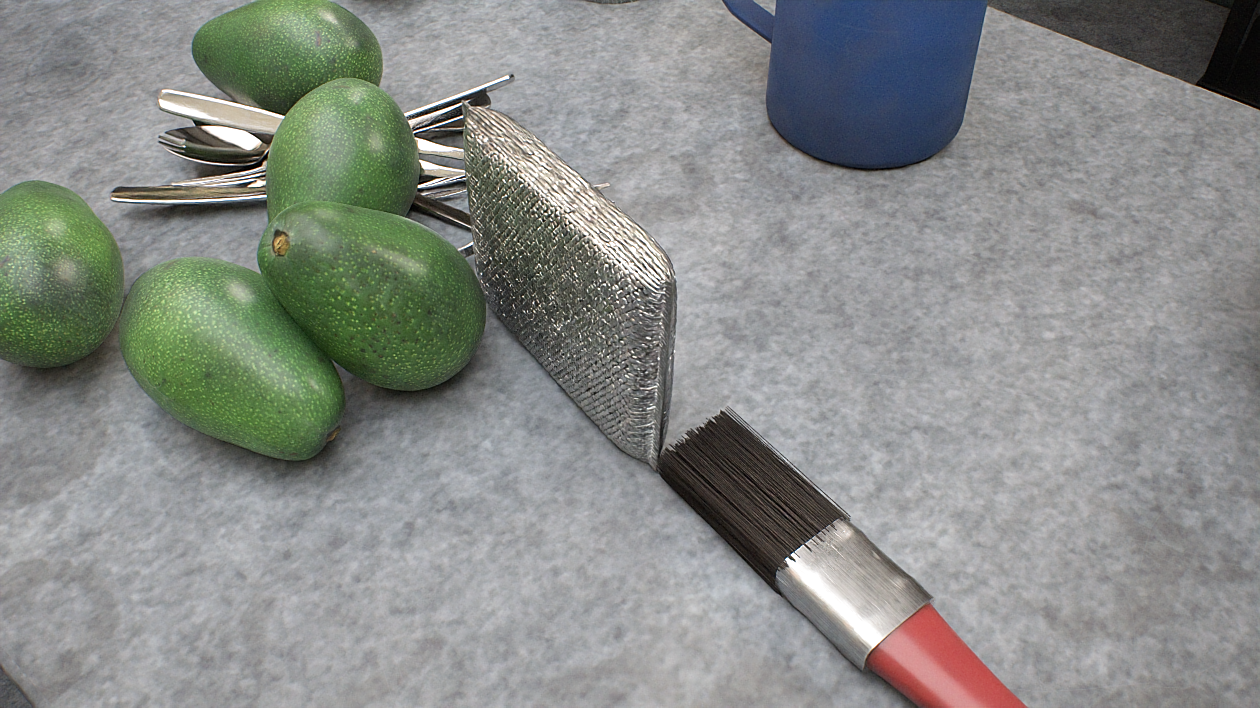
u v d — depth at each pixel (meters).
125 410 0.418
